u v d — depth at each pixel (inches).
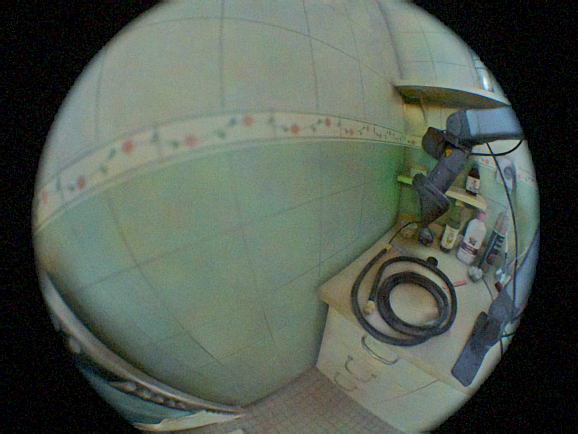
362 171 13.87
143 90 3.69
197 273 8.11
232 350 11.91
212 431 13.51
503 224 7.33
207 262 8.30
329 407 20.55
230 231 8.57
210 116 5.99
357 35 8.02
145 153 4.92
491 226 10.62
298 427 16.61
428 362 6.06
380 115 13.22
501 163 6.80
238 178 7.88
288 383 27.32
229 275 9.39
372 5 6.46
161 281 6.93
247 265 9.93
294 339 17.66
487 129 3.98
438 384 5.55
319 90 8.54
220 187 7.50
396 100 14.61
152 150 5.07
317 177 10.88
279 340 15.67
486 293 7.98
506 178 6.80
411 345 7.66
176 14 2.07
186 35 3.29
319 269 14.73
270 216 9.75
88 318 3.87
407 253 17.21
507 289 3.07
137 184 5.13
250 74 6.06
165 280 7.06
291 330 16.22
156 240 6.33
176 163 5.93
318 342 23.61
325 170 11.11
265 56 5.93
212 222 7.82
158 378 7.78
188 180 6.50
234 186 7.90
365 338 12.12
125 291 5.66
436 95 10.72
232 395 15.95
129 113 3.77
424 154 17.31
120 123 3.69
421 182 11.09
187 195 6.69
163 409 4.67
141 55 2.64
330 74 8.46
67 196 2.73
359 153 12.82
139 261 5.98
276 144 8.39
